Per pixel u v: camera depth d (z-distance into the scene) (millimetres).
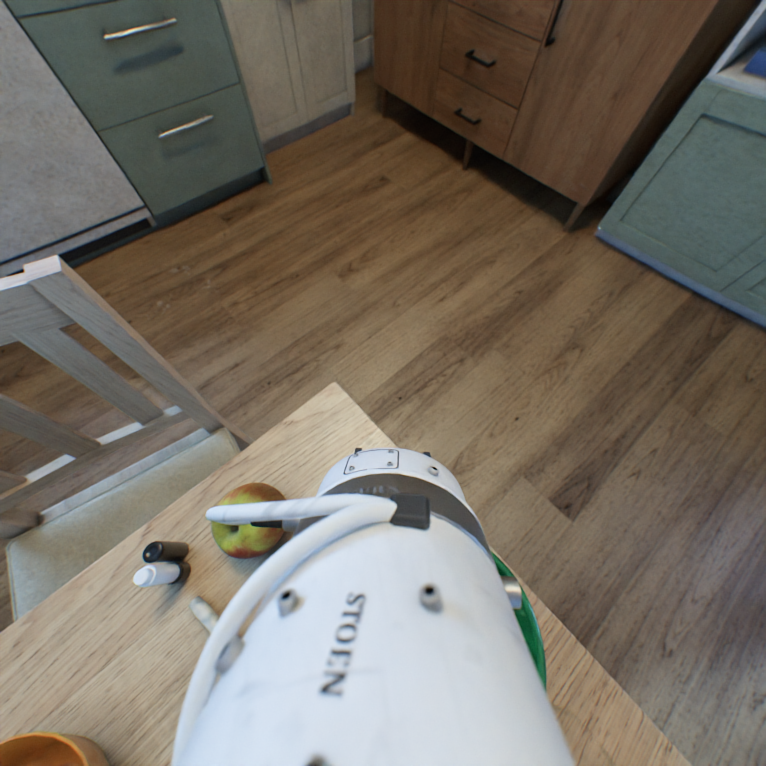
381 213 1761
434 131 2094
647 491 1153
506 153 1652
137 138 1357
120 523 670
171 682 337
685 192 1333
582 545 1075
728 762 885
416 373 1340
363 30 2266
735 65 1162
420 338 1416
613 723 330
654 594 1024
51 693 335
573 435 1235
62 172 1288
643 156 1634
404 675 60
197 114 1432
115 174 1384
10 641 352
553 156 1510
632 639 976
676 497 1147
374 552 87
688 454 1212
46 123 1192
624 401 1299
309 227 1706
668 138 1277
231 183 1763
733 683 946
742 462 1204
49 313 449
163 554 341
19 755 299
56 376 1311
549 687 339
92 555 644
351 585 78
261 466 428
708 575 1050
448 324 1450
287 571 95
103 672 341
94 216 1428
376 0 1717
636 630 985
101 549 649
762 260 1292
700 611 1010
